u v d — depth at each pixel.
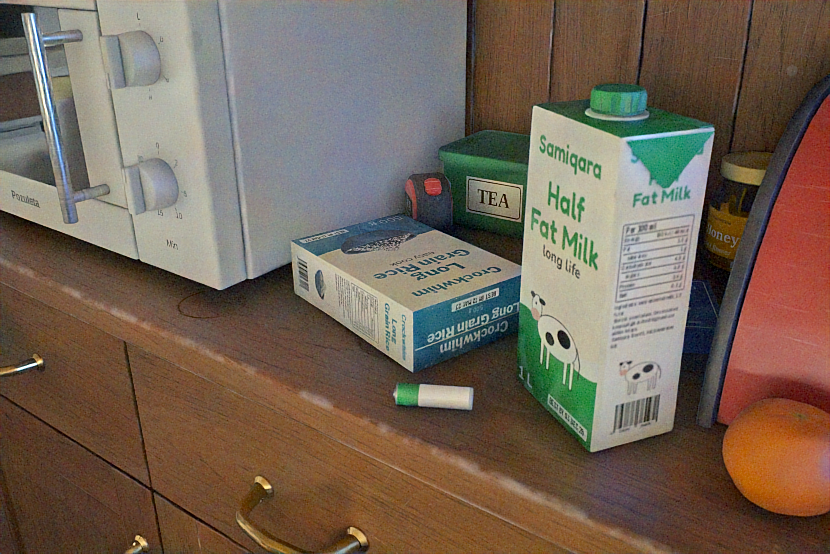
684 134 0.391
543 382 0.493
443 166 0.798
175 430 0.666
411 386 0.498
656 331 0.437
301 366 0.553
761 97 0.699
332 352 0.570
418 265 0.592
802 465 0.381
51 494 0.898
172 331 0.604
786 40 0.672
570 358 0.457
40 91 0.617
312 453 0.555
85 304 0.667
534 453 0.457
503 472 0.442
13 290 0.771
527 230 0.482
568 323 0.454
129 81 0.577
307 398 0.521
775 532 0.395
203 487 0.669
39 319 0.757
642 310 0.427
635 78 0.763
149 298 0.659
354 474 0.533
